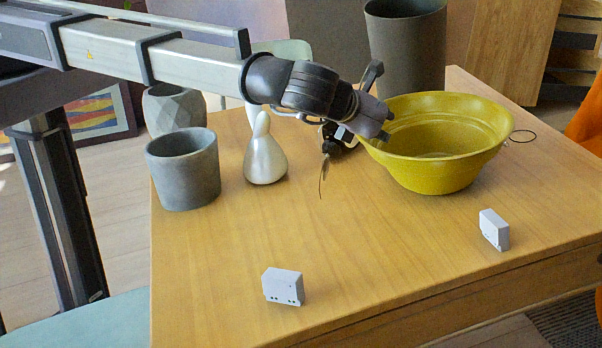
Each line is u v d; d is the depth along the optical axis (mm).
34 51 1188
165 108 1330
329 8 2395
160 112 1331
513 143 1395
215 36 2474
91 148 3235
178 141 1282
